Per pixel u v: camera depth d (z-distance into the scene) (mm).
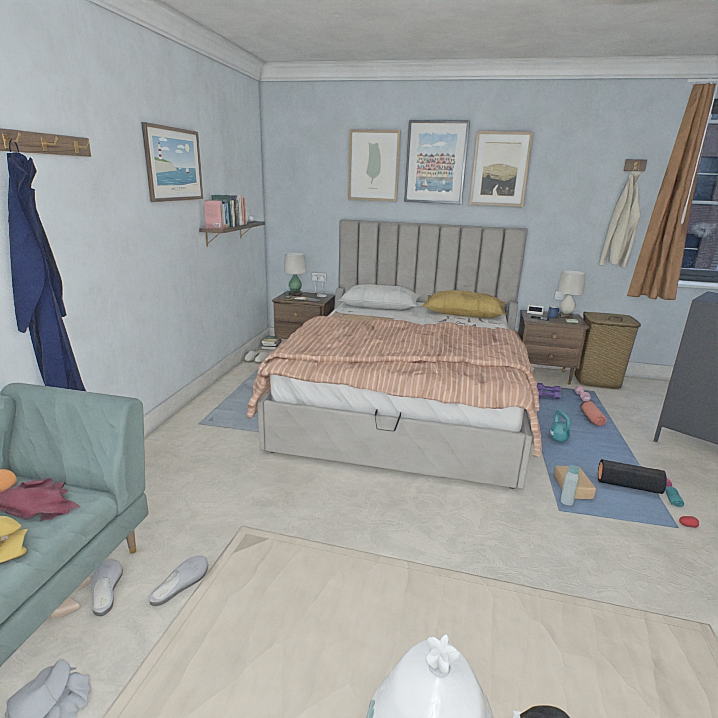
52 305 2293
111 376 2889
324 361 2912
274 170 4629
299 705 1622
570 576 2204
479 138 4145
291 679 1705
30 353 2321
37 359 2358
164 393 3442
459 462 2775
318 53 3879
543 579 2182
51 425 2063
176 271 3431
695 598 2107
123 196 2830
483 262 4366
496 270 4367
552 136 4038
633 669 1780
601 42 3334
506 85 3986
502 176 4205
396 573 2178
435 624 1935
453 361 2957
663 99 3791
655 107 3819
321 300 4642
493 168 4199
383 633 1889
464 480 2886
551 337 4179
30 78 2172
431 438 2762
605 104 3884
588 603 2055
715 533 2509
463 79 4033
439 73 4038
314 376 2787
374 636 1876
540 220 4273
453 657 1215
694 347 3089
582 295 4408
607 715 1622
